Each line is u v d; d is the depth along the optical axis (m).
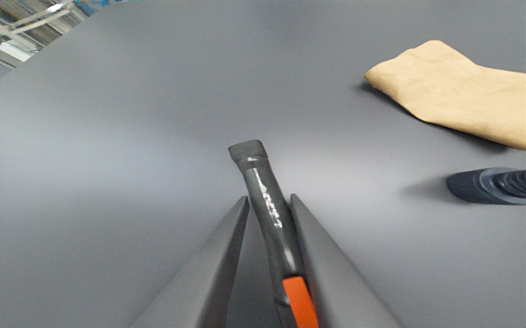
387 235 0.090
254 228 0.106
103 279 0.109
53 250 0.128
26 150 0.205
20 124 0.243
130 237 0.120
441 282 0.077
